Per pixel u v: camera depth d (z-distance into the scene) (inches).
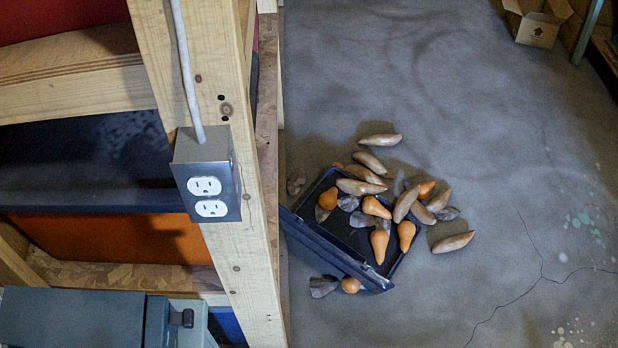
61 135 29.85
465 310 58.83
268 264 27.22
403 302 60.00
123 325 20.66
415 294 60.67
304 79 87.59
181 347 23.34
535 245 64.66
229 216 19.21
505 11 105.09
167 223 29.18
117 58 16.53
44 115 18.49
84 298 21.44
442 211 68.37
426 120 80.86
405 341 56.51
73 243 31.91
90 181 27.26
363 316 58.91
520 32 94.73
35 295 21.31
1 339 19.42
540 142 77.83
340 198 67.21
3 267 27.71
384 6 104.59
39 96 17.55
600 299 58.01
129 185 27.06
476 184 72.05
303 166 74.52
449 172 73.60
